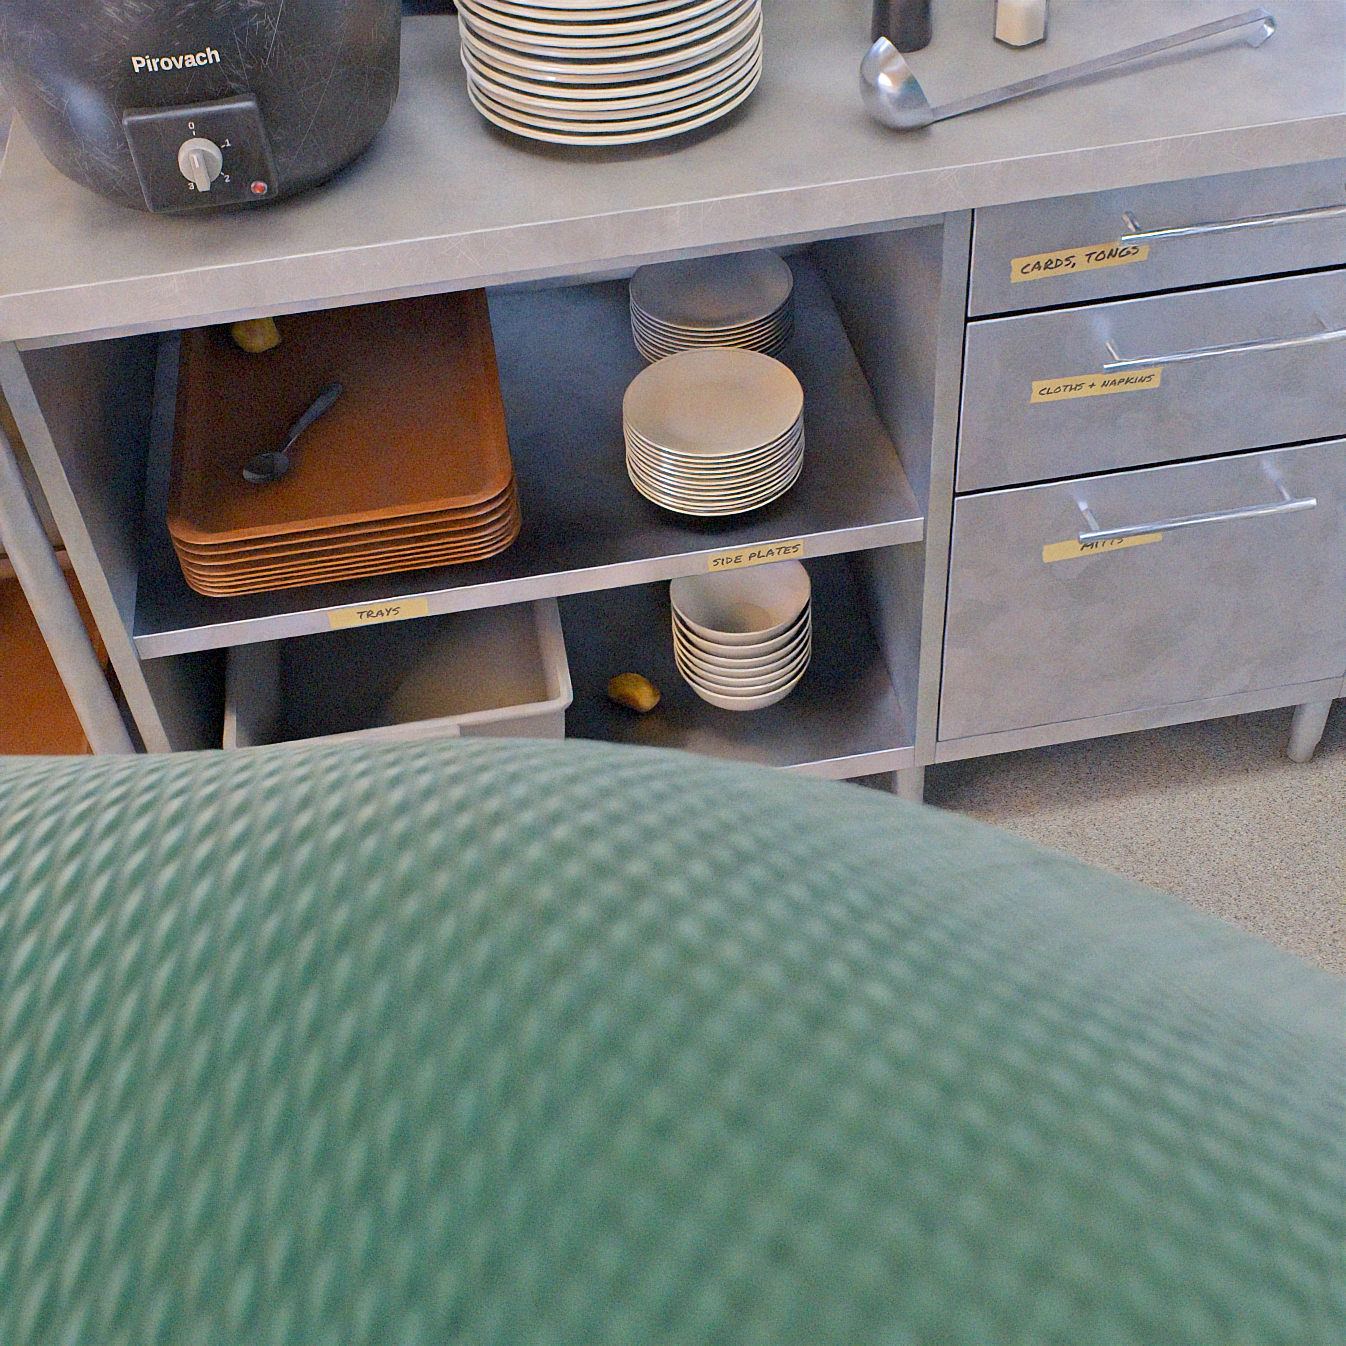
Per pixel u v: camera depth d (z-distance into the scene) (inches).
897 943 4.13
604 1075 3.70
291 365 72.96
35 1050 3.76
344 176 57.36
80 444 62.35
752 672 74.68
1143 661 75.00
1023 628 72.37
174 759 4.84
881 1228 3.42
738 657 74.45
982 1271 3.34
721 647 73.74
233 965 3.91
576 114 55.67
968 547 68.70
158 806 4.40
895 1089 3.69
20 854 4.25
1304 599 73.96
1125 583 71.53
